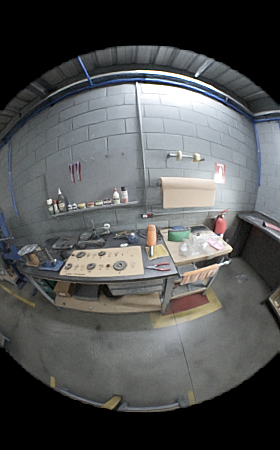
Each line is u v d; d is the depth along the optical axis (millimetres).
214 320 819
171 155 849
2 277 908
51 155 754
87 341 686
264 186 954
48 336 545
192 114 681
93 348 618
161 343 717
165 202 973
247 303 810
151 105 638
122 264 741
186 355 522
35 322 633
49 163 792
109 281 628
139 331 877
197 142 856
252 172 994
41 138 601
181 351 583
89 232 1180
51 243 1065
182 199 972
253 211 1321
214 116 654
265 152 658
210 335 660
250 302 796
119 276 654
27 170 738
